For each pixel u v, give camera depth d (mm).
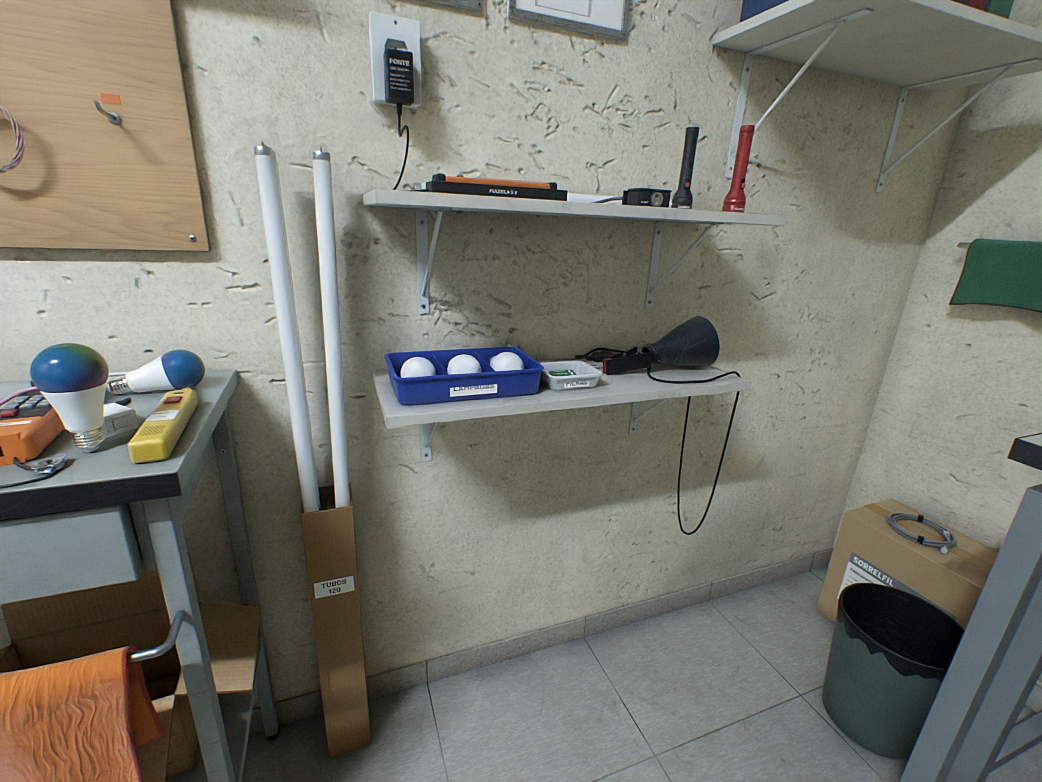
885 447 1527
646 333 1139
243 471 908
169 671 883
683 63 964
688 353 994
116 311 761
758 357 1295
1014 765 1100
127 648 519
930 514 1423
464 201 666
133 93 676
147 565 554
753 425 1372
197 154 736
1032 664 808
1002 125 1208
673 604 1486
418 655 1199
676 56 955
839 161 1184
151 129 695
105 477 495
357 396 940
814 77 1083
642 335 1137
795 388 1387
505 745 1091
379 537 1055
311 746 1070
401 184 850
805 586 1627
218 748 662
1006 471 1251
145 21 658
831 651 1184
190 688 619
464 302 958
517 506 1163
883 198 1276
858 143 1187
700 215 810
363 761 1046
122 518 514
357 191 829
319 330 877
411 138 833
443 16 793
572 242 1000
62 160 672
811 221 1212
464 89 838
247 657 798
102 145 682
